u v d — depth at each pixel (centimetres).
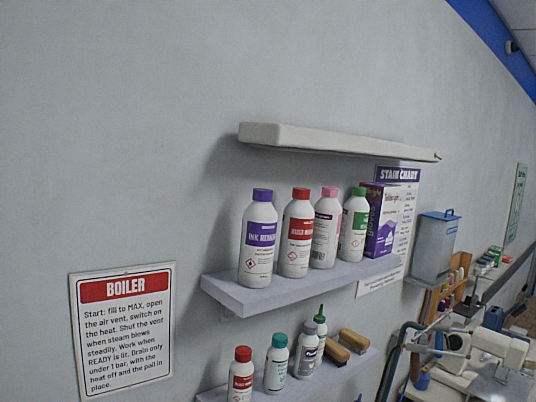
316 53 84.1
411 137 121.6
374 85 101.8
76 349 57.3
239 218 77.3
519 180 271.4
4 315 48.8
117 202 59.4
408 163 123.0
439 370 166.5
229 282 70.8
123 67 55.9
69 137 52.3
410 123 119.7
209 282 70.5
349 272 82.6
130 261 62.6
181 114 64.4
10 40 43.7
